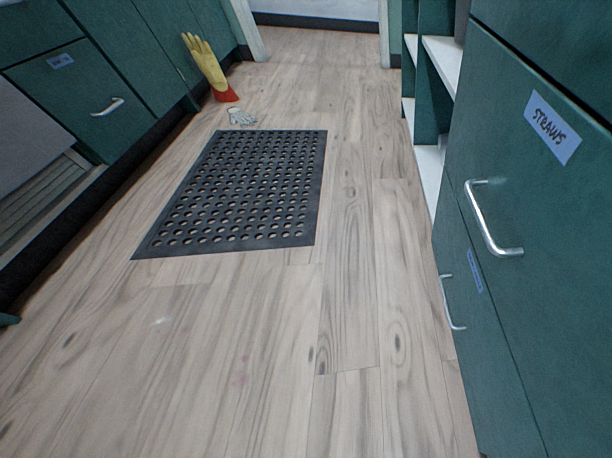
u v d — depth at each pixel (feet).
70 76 2.479
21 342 1.954
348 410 1.870
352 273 2.610
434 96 3.055
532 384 0.837
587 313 0.575
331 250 2.769
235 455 1.661
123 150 2.934
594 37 0.498
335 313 2.326
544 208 0.697
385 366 2.082
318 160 3.737
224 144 3.774
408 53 4.023
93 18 2.732
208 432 1.721
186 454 1.642
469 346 1.511
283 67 5.979
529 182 0.758
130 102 3.066
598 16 0.486
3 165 1.958
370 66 6.564
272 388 1.914
